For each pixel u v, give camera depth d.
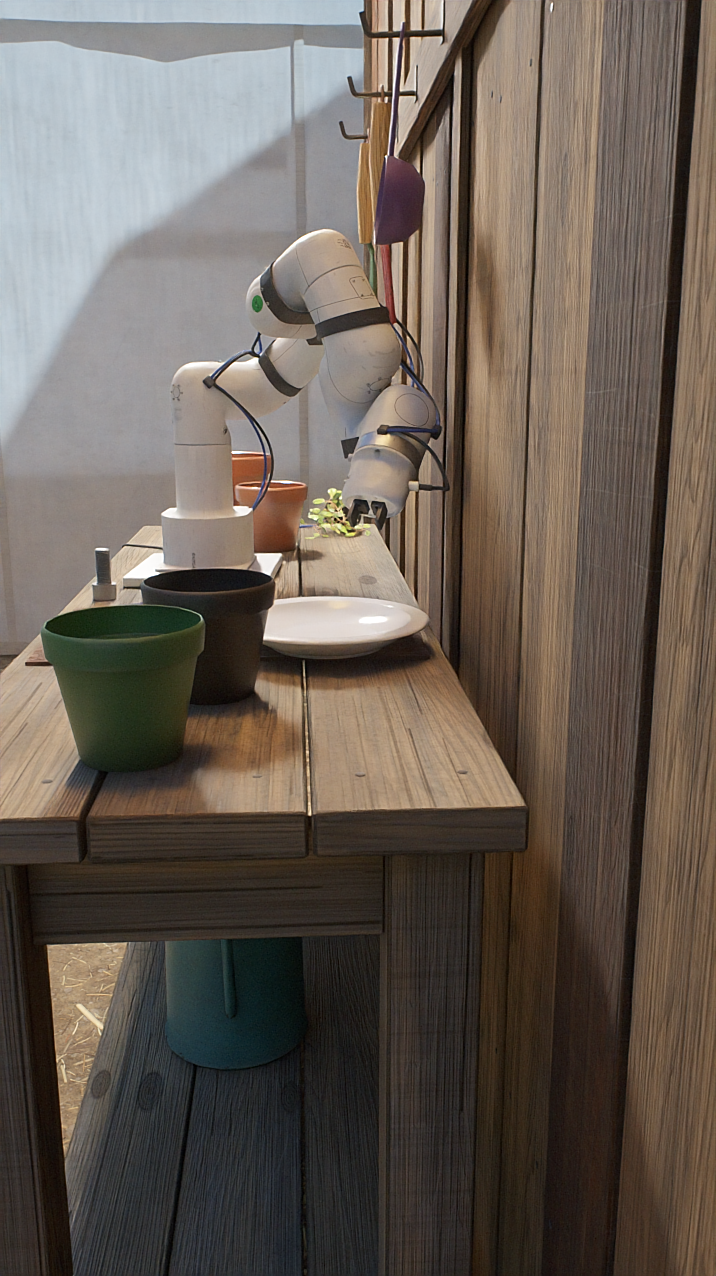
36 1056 0.792
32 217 3.653
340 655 1.068
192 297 3.751
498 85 0.934
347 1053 1.365
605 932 0.641
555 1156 0.777
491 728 1.016
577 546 0.691
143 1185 1.143
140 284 3.732
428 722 0.894
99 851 0.708
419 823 0.718
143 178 3.649
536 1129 0.853
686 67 0.494
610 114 0.606
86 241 3.683
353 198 3.700
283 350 1.488
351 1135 1.218
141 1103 1.271
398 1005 0.787
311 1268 1.037
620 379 0.595
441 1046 0.797
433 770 0.787
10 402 3.797
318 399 3.861
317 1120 1.242
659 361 0.531
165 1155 1.187
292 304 1.305
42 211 3.650
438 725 0.887
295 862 0.780
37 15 3.478
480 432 1.067
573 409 0.707
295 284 1.281
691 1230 0.513
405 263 1.673
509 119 0.890
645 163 0.548
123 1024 1.425
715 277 0.466
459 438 1.164
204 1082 1.308
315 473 3.926
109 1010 1.457
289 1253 1.054
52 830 0.704
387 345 1.228
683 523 0.509
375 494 1.177
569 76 0.704
